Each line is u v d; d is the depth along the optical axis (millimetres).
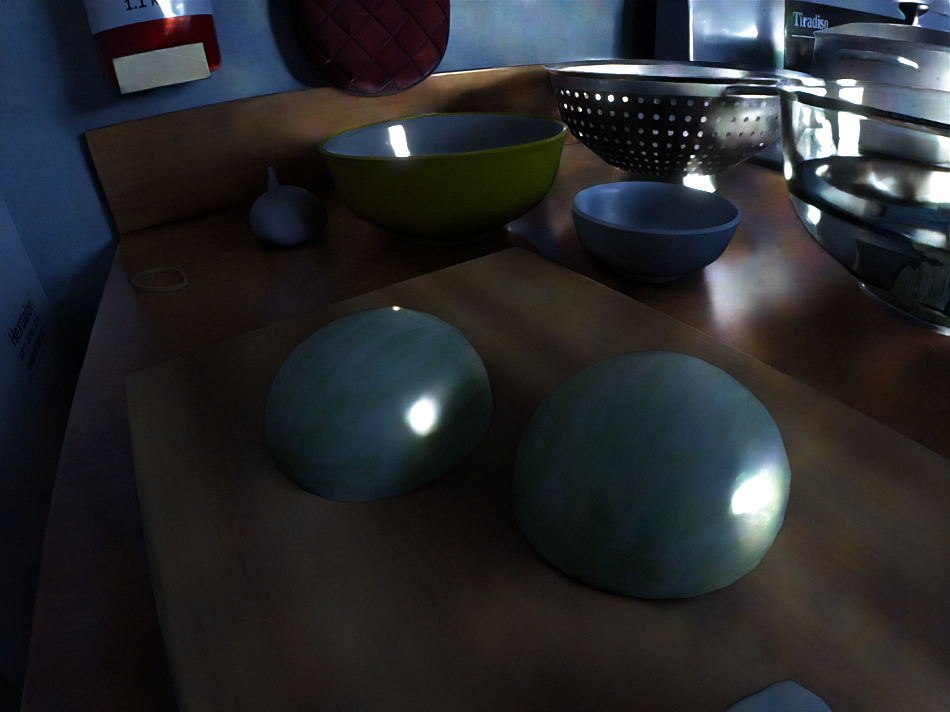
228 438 159
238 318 266
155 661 115
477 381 153
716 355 181
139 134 387
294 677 96
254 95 430
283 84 436
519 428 155
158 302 291
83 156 387
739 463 100
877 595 99
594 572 107
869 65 430
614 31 557
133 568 138
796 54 587
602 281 277
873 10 633
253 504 135
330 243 351
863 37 422
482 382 156
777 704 81
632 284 272
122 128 379
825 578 104
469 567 116
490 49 506
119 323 272
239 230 393
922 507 116
